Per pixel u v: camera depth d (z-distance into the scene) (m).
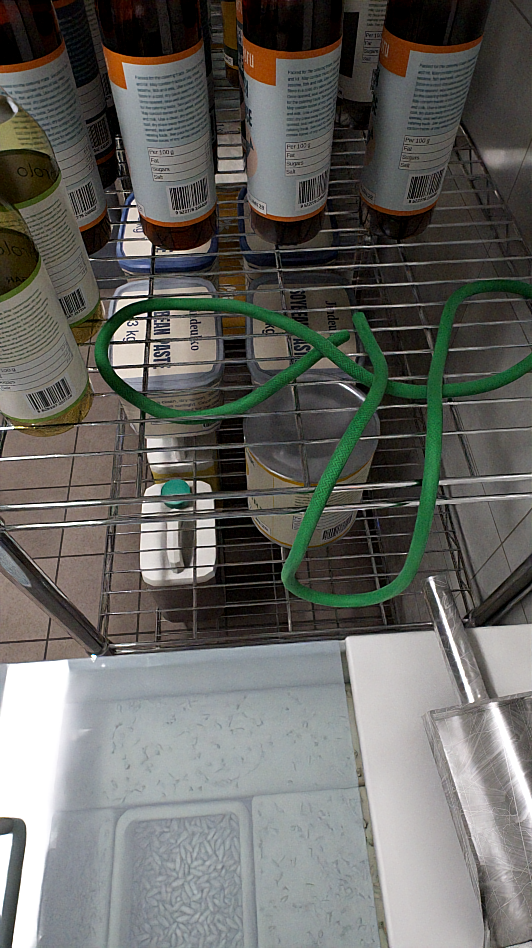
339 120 0.631
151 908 0.561
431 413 0.383
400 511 1.128
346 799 0.556
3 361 0.329
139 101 0.406
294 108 0.415
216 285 0.935
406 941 0.392
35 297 0.314
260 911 0.506
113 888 0.534
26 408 0.367
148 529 0.927
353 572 1.297
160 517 0.398
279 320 0.441
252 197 0.493
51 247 0.374
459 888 0.408
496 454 0.680
